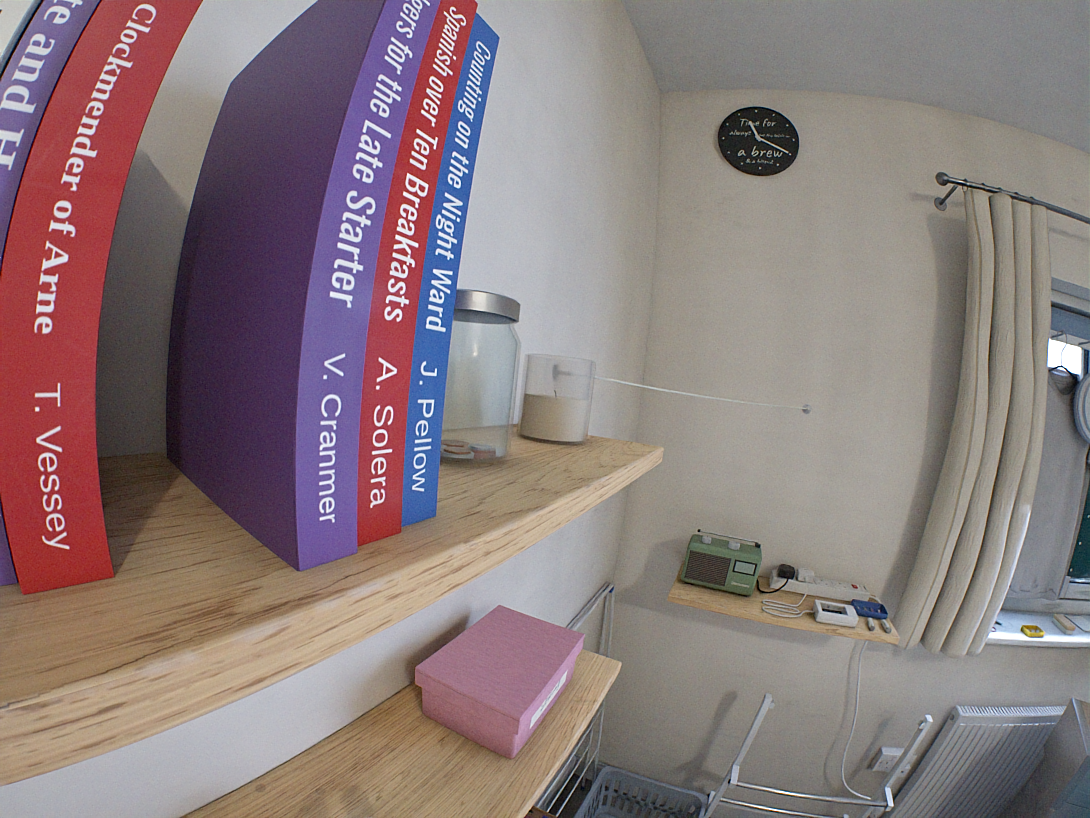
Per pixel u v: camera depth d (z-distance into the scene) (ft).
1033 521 2.117
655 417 3.984
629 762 4.133
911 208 2.618
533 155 1.718
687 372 3.818
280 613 0.285
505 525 0.591
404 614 0.410
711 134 3.509
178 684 0.189
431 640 1.563
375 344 0.431
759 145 3.235
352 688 1.180
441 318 0.538
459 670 1.282
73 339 0.202
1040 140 1.600
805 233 3.182
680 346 3.839
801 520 3.325
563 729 1.296
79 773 0.347
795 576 3.229
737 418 3.607
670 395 3.906
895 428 2.880
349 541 0.415
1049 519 1.996
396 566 0.414
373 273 0.395
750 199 3.403
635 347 3.613
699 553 3.246
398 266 0.439
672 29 2.674
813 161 3.047
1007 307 1.901
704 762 3.683
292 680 0.962
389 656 1.342
